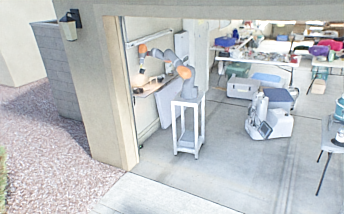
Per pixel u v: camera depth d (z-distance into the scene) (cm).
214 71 737.1
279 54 574.9
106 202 313.5
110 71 292.9
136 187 333.5
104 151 368.4
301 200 306.4
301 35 771.3
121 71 306.7
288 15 186.4
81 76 320.7
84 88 328.1
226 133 440.5
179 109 500.9
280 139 419.3
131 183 340.4
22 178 360.4
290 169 354.5
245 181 336.2
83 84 325.6
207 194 318.2
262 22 988.5
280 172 349.7
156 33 401.6
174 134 372.2
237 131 445.0
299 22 805.1
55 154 405.0
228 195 315.8
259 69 735.5
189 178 344.4
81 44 296.5
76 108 486.6
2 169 237.0
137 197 318.3
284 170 353.0
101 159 380.7
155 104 445.9
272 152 389.3
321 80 578.8
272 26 1017.6
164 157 386.8
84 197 322.4
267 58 575.9
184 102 340.7
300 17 183.6
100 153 375.2
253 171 352.9
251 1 194.1
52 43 437.5
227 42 601.3
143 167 368.2
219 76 698.0
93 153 383.6
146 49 365.2
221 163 369.8
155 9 233.0
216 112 511.0
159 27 413.6
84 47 296.3
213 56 754.6
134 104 388.3
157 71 432.0
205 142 418.3
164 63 448.5
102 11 261.6
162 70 446.5
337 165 359.9
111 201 314.5
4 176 243.0
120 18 299.4
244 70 608.5
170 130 455.7
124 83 315.8
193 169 360.2
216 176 346.1
